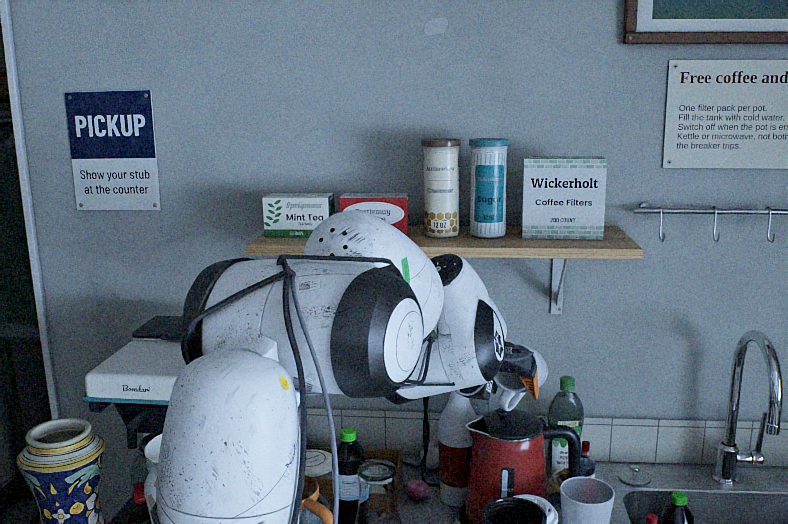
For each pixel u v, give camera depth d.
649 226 1.446
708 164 1.401
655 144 1.408
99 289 1.619
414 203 1.491
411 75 1.432
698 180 1.414
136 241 1.582
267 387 0.513
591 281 1.486
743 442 1.519
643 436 1.541
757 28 1.328
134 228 1.575
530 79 1.407
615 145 1.417
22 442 3.052
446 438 1.372
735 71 1.356
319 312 0.548
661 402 1.529
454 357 0.914
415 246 0.712
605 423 1.545
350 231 0.650
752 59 1.351
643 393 1.529
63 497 1.108
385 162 1.478
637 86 1.387
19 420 3.032
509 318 1.524
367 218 0.663
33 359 3.212
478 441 1.270
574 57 1.388
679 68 1.366
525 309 1.516
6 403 3.018
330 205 1.387
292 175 1.507
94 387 1.201
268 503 0.506
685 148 1.399
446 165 1.325
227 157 1.514
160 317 1.468
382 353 0.537
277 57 1.454
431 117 1.446
